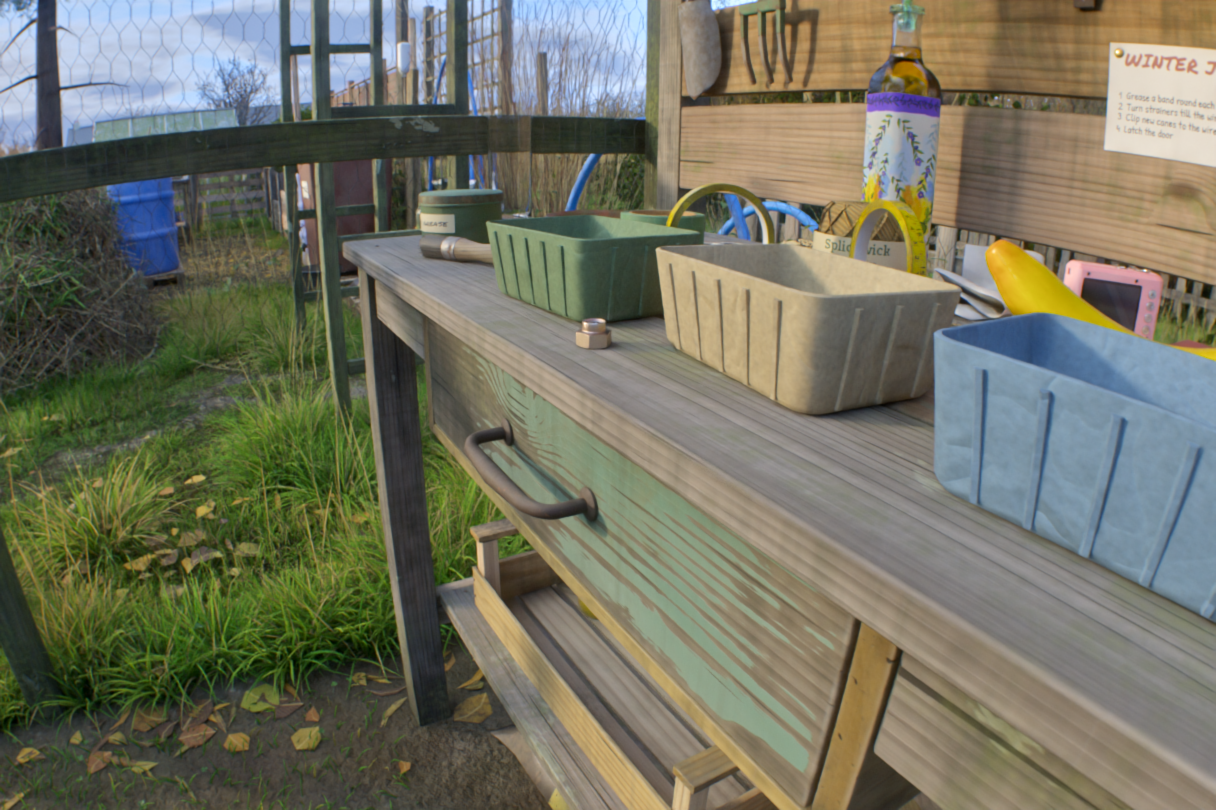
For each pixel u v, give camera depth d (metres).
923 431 0.302
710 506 0.271
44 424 2.370
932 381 0.371
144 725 1.076
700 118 0.991
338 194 4.374
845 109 0.757
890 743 0.236
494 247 0.546
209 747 1.057
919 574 0.196
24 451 2.098
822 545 0.219
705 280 0.361
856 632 0.251
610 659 0.935
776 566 0.284
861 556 0.208
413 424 0.985
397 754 1.081
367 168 4.413
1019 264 0.344
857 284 0.391
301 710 1.169
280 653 1.218
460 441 0.652
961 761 0.207
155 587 1.442
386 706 1.197
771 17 0.824
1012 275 0.346
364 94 7.906
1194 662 0.145
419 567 1.060
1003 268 0.349
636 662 0.929
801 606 0.273
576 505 0.422
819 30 0.761
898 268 0.553
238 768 1.023
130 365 2.954
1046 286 0.338
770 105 0.863
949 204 0.663
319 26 1.756
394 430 0.973
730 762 0.598
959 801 0.208
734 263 0.433
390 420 0.966
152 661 1.190
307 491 1.829
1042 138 0.554
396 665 1.305
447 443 0.693
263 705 1.166
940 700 0.214
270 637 1.284
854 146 0.758
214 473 1.944
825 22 0.750
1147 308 0.460
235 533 1.716
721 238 0.949
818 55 0.773
